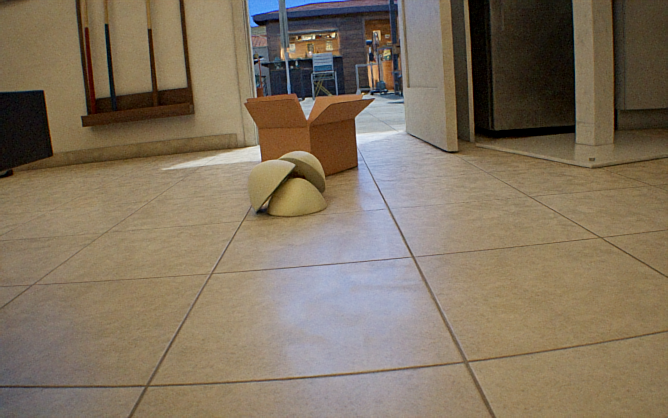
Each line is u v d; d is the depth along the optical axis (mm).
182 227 1126
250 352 559
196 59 2570
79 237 1104
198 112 2631
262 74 17112
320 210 1177
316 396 468
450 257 811
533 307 610
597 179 1280
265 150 1636
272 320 636
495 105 2165
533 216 997
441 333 570
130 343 591
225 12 2525
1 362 545
